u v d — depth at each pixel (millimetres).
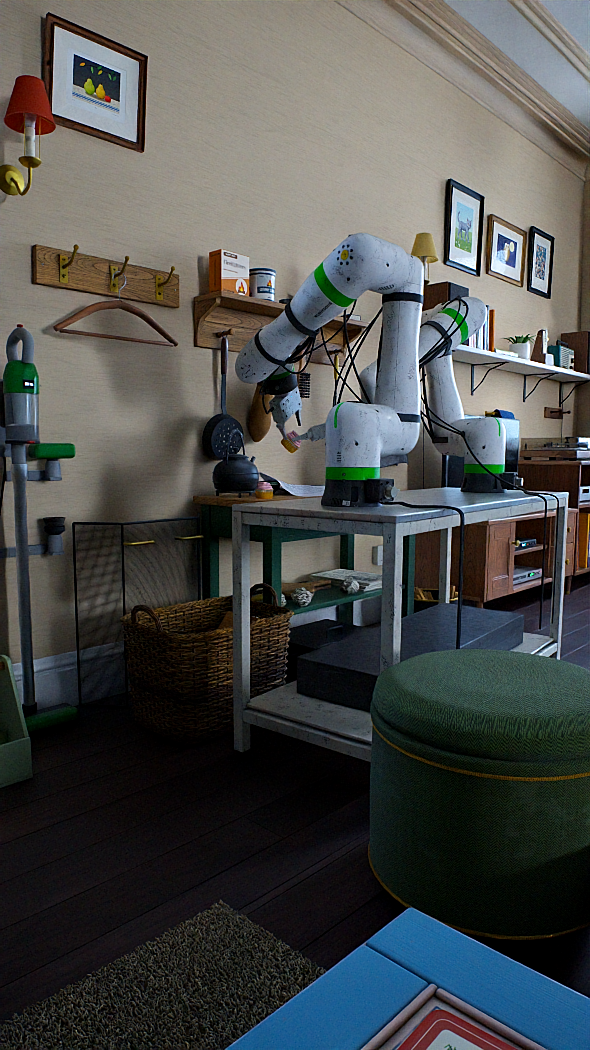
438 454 3566
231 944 1074
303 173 2710
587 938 1106
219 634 1859
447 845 1073
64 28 1930
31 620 2057
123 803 1557
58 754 1807
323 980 438
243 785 1652
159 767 1742
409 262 1719
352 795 1605
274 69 2553
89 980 988
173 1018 927
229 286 2356
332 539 3019
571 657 2701
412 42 3133
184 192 2317
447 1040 388
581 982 1008
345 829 1456
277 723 1705
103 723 2023
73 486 2121
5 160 1878
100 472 2184
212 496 2418
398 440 1751
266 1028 398
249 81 2473
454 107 3432
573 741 1025
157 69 2195
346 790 1629
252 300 2381
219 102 2386
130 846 1383
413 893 1126
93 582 2198
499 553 3179
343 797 1595
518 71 3432
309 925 1149
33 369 1827
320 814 1518
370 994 425
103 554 2216
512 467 3680
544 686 1173
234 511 1730
